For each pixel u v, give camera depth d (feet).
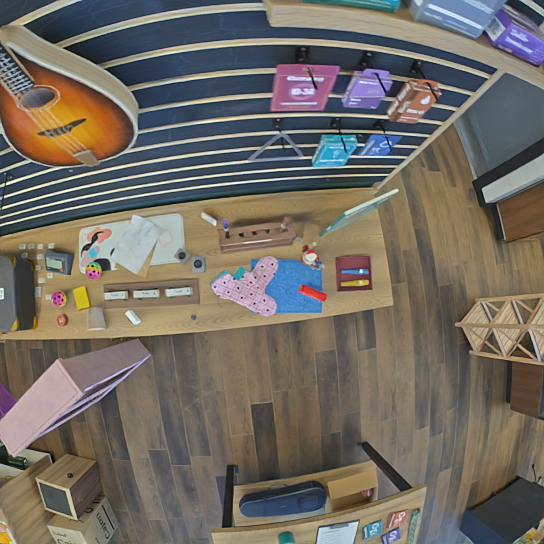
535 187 4.907
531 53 0.730
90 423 5.972
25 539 3.207
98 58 1.210
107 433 5.948
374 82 1.405
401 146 2.593
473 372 6.200
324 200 3.872
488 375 6.174
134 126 1.479
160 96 1.666
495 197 6.177
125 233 3.762
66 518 4.349
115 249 3.738
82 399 4.133
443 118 2.005
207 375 6.221
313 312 3.640
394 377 6.219
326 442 5.987
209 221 3.796
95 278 3.566
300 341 6.349
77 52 1.117
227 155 2.614
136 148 2.322
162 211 3.748
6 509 3.221
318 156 2.332
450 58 1.276
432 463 5.813
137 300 3.617
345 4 0.773
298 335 6.368
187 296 3.567
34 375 6.105
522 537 2.952
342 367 6.263
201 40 1.247
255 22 1.155
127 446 5.911
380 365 6.266
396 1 0.722
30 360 6.162
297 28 1.203
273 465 5.897
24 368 6.121
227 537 3.296
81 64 1.024
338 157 2.352
